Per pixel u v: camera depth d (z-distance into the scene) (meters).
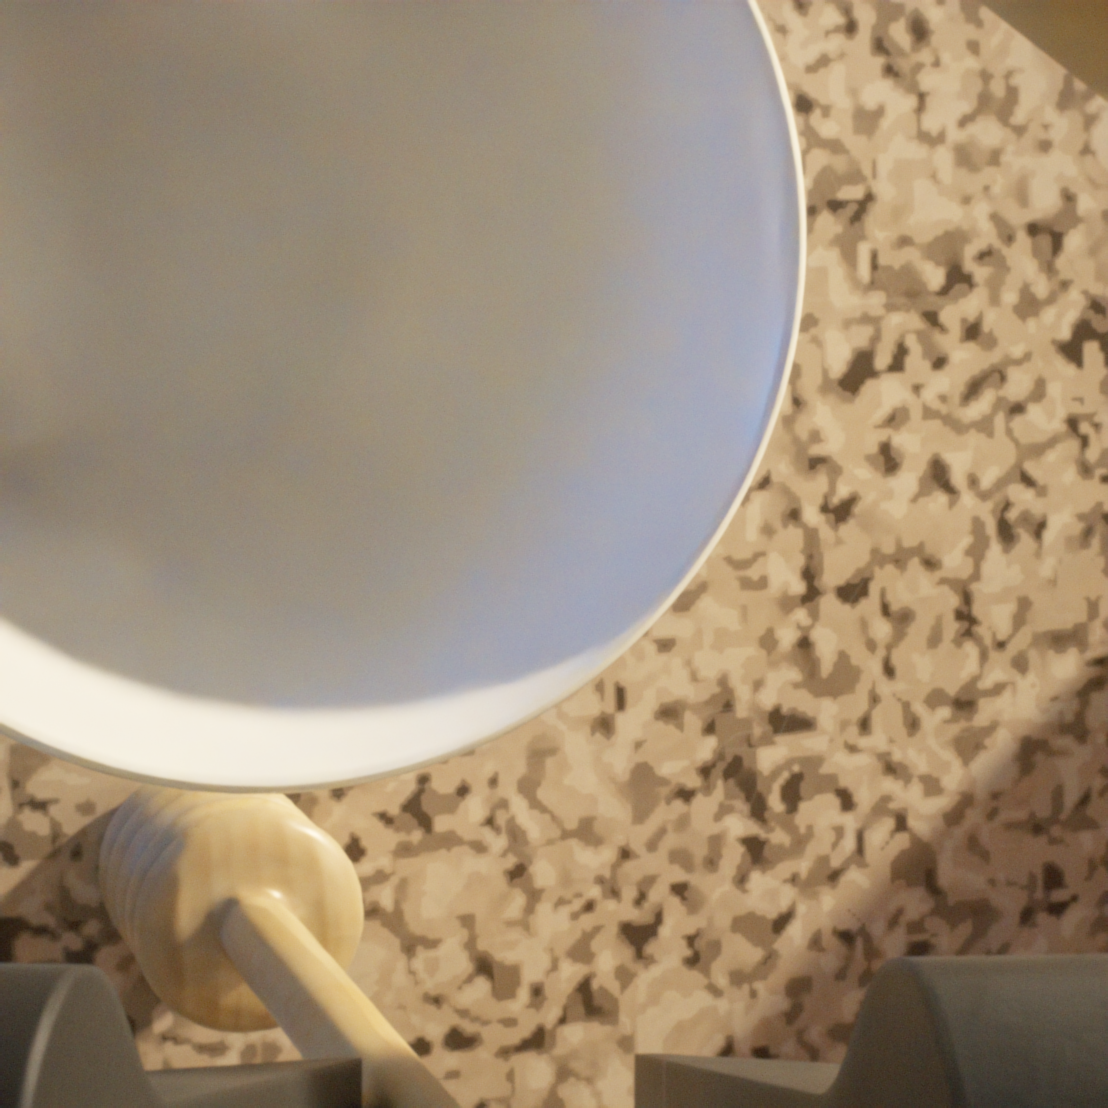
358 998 0.178
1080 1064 0.089
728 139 0.191
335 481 0.218
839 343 0.250
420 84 0.215
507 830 0.243
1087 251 0.258
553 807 0.245
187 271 0.216
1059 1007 0.091
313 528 0.214
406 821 0.240
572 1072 0.249
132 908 0.212
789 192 0.188
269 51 0.215
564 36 0.200
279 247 0.219
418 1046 0.243
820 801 0.255
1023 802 0.263
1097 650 0.264
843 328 0.250
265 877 0.208
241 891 0.208
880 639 0.255
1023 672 0.261
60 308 0.212
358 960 0.240
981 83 0.252
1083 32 0.135
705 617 0.248
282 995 0.184
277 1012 0.185
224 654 0.194
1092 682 0.264
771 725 0.252
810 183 0.247
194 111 0.214
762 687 0.251
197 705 0.184
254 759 0.180
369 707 0.187
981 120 0.253
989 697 0.260
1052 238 0.257
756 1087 0.122
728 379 0.192
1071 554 0.262
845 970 0.258
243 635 0.198
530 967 0.246
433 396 0.219
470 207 0.218
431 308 0.220
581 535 0.196
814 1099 0.109
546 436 0.207
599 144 0.203
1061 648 0.263
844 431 0.251
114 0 0.208
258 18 0.213
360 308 0.221
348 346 0.220
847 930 0.258
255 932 0.198
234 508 0.216
